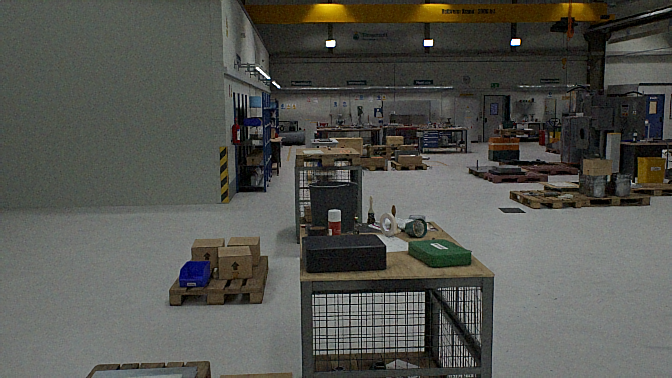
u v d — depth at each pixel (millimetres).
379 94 27813
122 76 10758
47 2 10540
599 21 26469
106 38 10663
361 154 19449
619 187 10441
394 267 2807
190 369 3736
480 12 25965
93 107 10802
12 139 10805
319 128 22380
